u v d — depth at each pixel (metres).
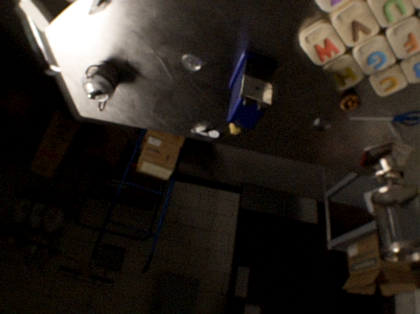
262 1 0.404
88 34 0.516
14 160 2.724
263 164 2.415
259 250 2.401
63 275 2.161
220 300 2.222
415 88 0.475
